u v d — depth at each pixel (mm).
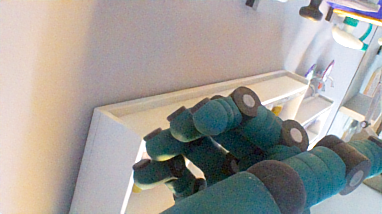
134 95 472
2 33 292
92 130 421
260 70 818
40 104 354
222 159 189
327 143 149
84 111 408
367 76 2882
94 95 410
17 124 342
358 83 2570
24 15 300
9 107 327
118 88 439
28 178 383
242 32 656
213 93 636
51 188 419
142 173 174
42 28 319
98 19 367
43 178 401
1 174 352
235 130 170
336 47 1399
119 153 407
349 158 143
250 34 688
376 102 1355
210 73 622
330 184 137
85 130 423
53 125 379
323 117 1461
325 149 145
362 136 4496
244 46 689
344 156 144
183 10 479
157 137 171
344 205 3901
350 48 1668
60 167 416
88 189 438
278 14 761
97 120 415
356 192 4277
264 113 164
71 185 446
